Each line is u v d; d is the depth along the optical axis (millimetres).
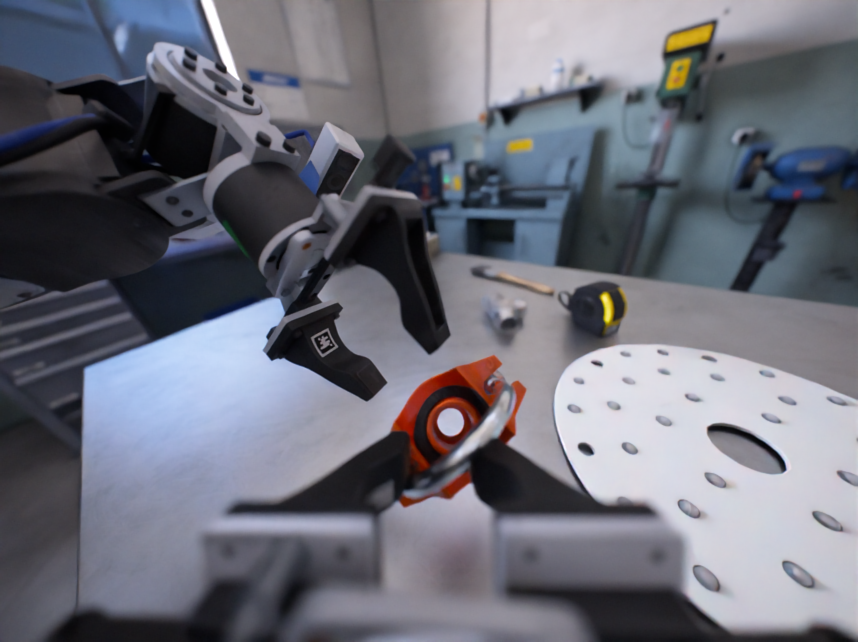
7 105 124
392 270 128
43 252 130
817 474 200
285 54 2153
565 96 1953
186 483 247
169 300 1988
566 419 262
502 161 2339
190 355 443
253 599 51
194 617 57
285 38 2126
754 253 1518
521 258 2188
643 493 199
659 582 60
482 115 2286
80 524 224
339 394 332
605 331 383
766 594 150
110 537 213
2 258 123
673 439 234
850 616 140
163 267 1917
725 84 1492
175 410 333
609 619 54
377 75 2804
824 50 1274
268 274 154
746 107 1481
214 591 62
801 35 1295
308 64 2289
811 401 254
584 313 400
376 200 108
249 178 139
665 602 57
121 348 1396
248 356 425
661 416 251
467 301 527
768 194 1397
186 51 138
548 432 260
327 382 353
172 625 60
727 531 176
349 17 2450
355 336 449
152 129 144
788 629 56
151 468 264
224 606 59
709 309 424
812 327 363
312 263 170
